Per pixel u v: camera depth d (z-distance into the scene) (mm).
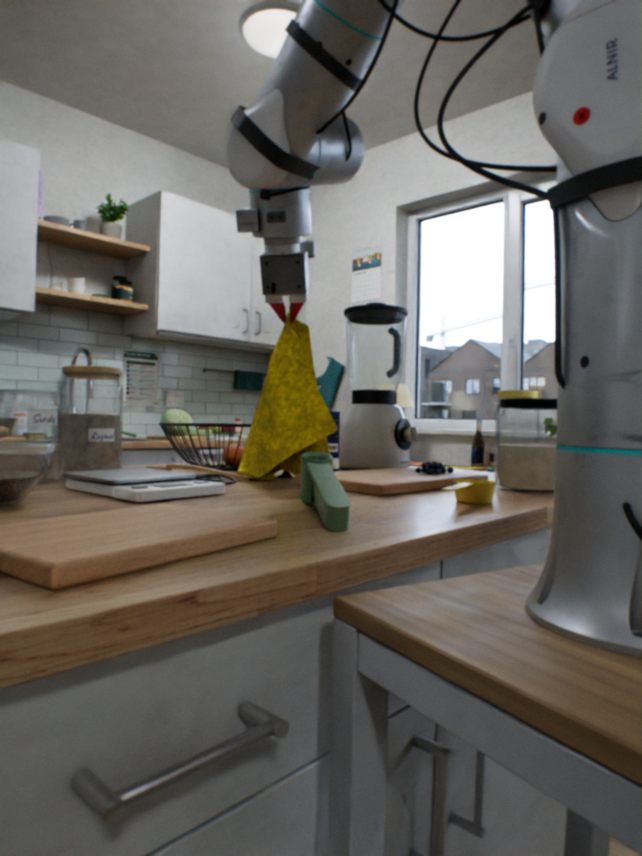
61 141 2878
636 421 357
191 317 3066
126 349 3166
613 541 365
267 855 457
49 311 2860
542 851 893
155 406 3308
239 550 496
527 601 428
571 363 397
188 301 3049
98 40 2370
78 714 342
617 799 249
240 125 745
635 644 342
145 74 2622
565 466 403
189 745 401
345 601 442
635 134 345
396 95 2772
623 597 356
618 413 364
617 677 311
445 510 746
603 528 370
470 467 2735
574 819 600
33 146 2779
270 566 444
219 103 2874
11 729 314
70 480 866
